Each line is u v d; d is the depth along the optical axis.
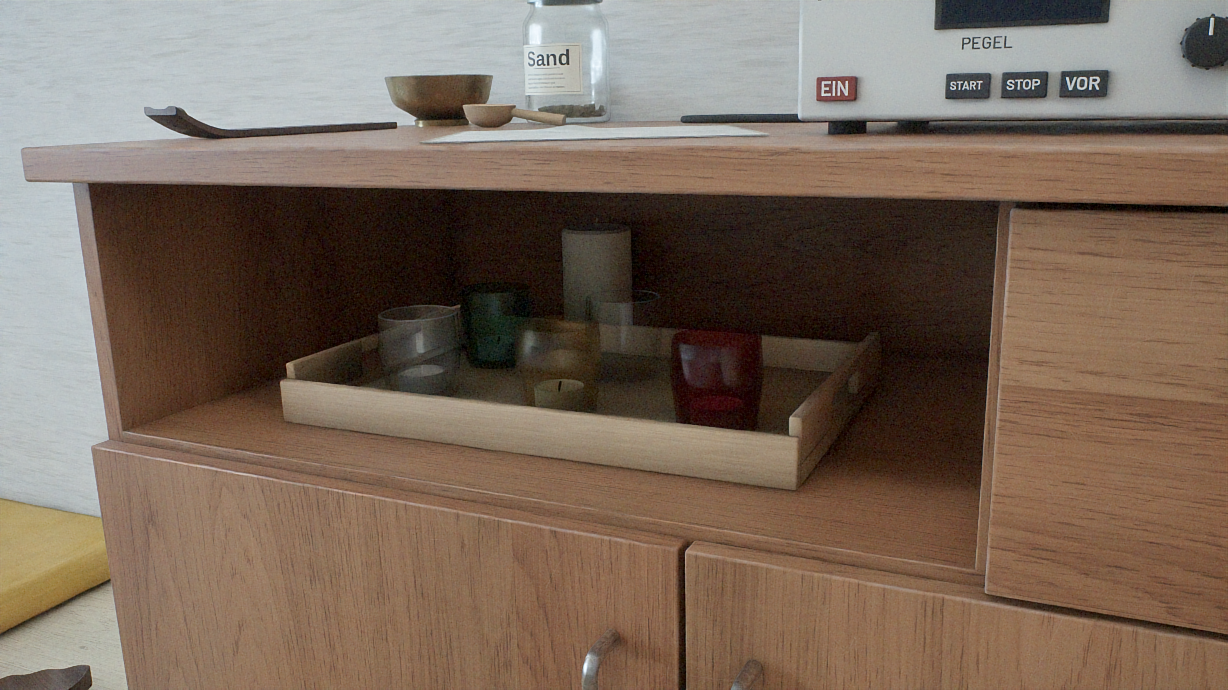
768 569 0.582
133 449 0.801
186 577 0.798
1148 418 0.480
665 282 1.105
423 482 0.699
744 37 1.037
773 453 0.665
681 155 0.535
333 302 1.034
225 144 0.703
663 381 0.900
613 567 0.626
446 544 0.678
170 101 1.385
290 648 0.765
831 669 0.579
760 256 1.053
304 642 0.757
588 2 1.035
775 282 1.052
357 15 1.227
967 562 0.560
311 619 0.749
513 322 1.043
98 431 1.602
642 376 0.899
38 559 1.457
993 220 0.950
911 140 0.537
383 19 1.213
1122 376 0.480
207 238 0.883
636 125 0.924
